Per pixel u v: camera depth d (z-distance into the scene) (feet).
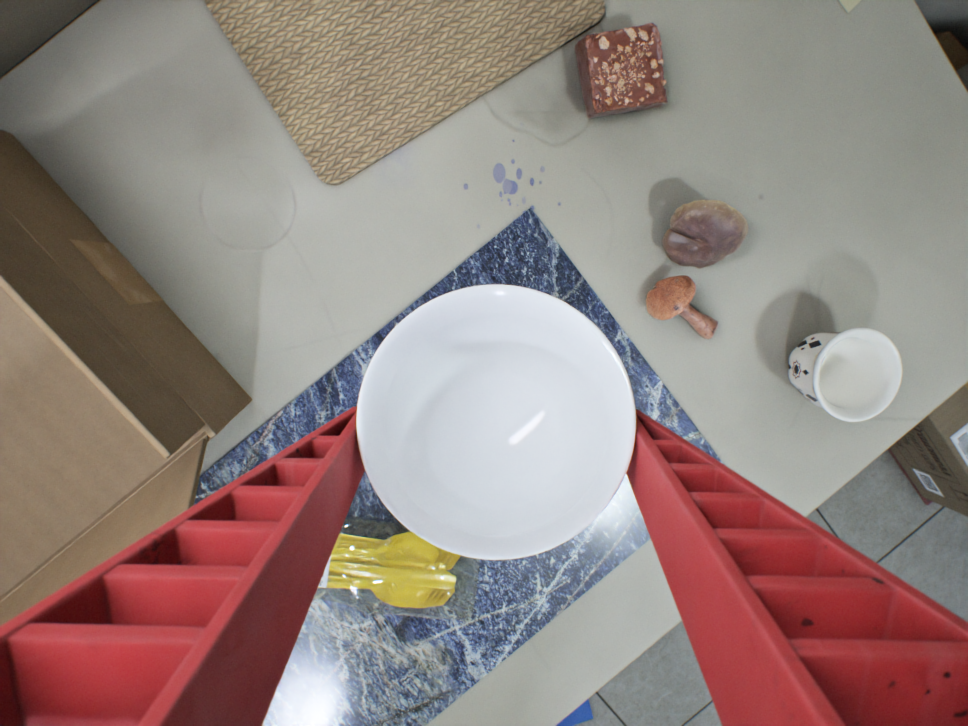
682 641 5.079
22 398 1.453
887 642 0.266
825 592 0.305
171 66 1.419
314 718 1.644
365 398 0.528
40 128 1.402
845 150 1.640
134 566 0.320
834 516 5.112
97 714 0.276
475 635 1.672
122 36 1.400
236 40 1.419
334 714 1.650
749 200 1.624
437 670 1.670
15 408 1.454
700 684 5.147
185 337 1.431
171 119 1.433
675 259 1.575
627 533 1.690
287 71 1.440
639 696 5.091
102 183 1.431
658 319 1.561
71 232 1.291
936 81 1.648
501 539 0.507
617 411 0.527
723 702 0.315
